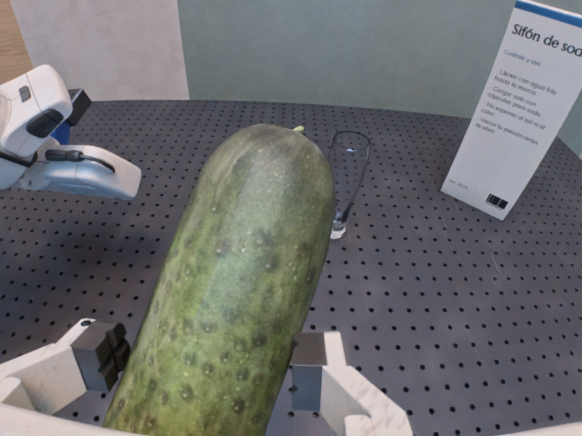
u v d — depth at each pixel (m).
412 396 0.309
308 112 0.770
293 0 0.747
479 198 0.521
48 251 0.426
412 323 0.373
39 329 0.338
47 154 0.264
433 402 0.303
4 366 0.070
